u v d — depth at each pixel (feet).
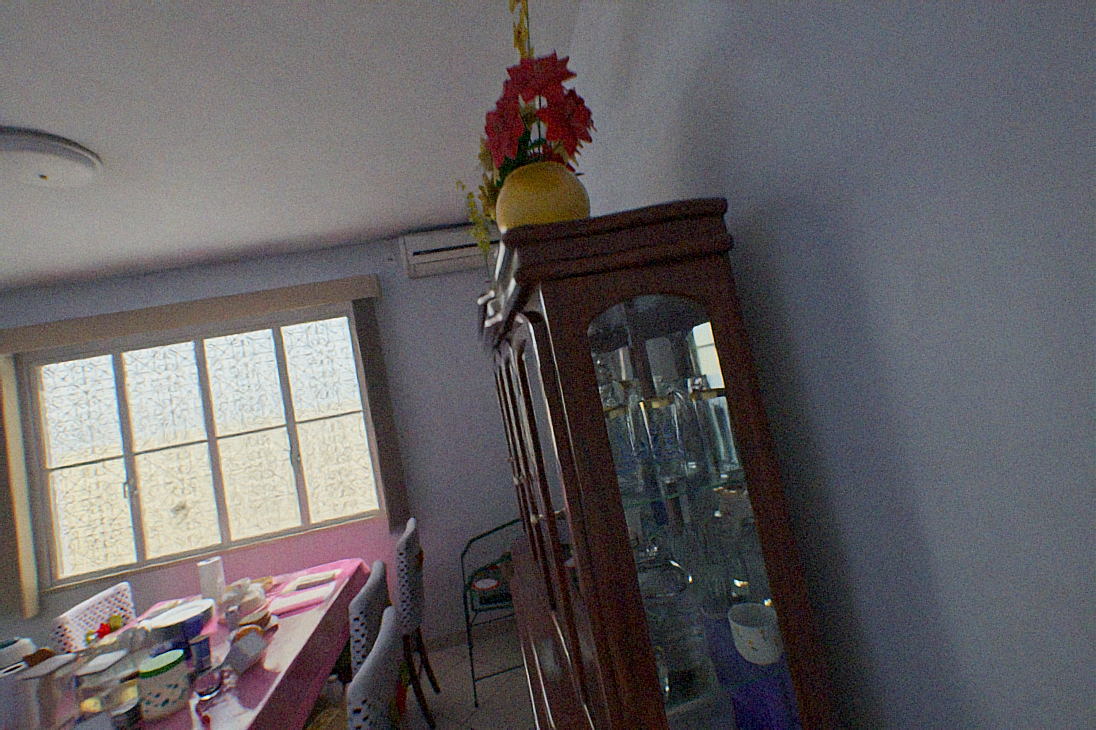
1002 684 1.837
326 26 4.571
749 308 3.000
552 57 2.446
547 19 5.020
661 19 3.402
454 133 6.873
